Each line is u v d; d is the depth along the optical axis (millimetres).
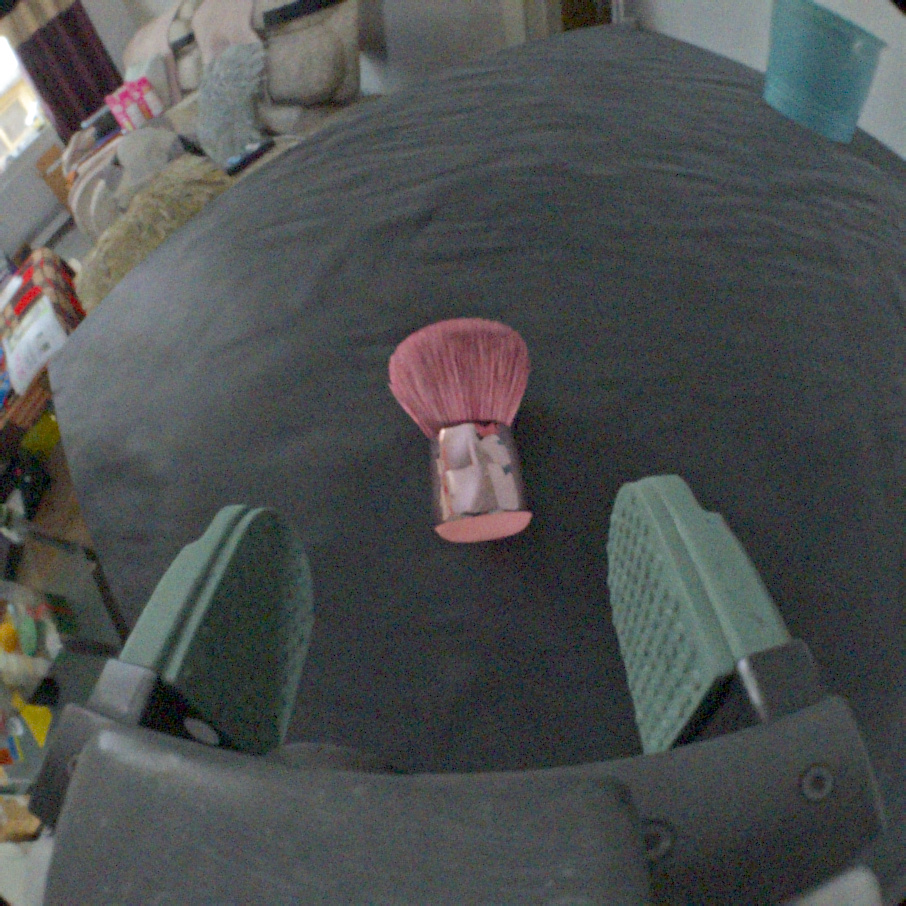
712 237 228
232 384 231
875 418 169
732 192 244
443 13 755
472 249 244
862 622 135
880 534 148
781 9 186
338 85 828
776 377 187
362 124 338
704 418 185
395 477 195
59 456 1321
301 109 919
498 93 334
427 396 161
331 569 183
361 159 307
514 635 163
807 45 197
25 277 1141
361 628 172
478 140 296
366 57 1060
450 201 265
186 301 270
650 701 68
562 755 142
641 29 432
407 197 274
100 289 628
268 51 736
